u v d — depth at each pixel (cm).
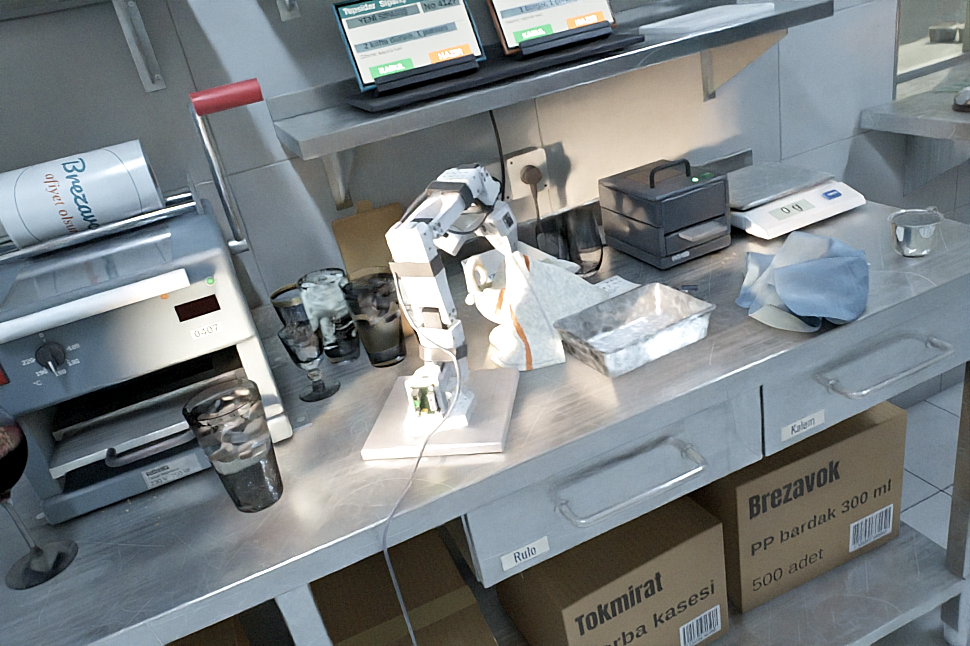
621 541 130.8
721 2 150.8
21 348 84.5
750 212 135.5
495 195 103.1
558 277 114.3
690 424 100.7
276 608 160.3
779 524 139.4
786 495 137.2
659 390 96.2
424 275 91.5
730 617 145.2
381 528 83.4
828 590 146.4
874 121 172.7
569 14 123.9
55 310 82.9
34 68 111.5
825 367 107.4
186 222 104.1
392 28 115.5
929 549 150.6
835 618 140.4
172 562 83.7
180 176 124.3
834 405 111.1
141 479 96.1
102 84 115.5
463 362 99.2
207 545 85.3
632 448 98.1
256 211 130.9
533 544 96.9
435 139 139.1
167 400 99.5
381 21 115.1
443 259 145.1
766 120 167.3
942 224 124.9
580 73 116.6
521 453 89.5
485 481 86.9
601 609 123.9
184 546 85.9
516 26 121.2
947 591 141.5
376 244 132.3
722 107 161.5
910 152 184.5
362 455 94.2
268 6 120.9
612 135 153.4
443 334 95.6
